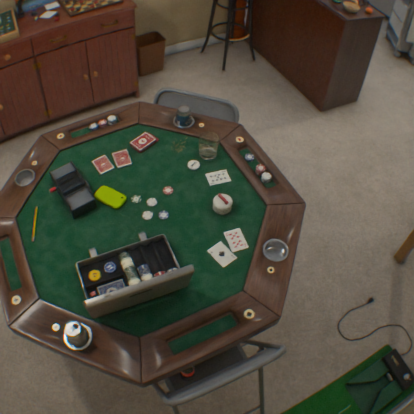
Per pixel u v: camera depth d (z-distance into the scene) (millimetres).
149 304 1378
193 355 1269
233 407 1859
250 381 1946
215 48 3670
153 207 1620
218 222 1595
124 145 1812
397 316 2180
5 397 1767
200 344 1293
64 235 1518
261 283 1438
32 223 1540
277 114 3143
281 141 2965
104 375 1915
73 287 1393
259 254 1508
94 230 1540
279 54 3387
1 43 2243
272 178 1746
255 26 3528
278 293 1417
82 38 2514
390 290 2283
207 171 1745
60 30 2380
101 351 1253
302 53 3106
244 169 1749
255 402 1879
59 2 2580
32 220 1548
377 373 1926
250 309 1377
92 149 1790
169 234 1550
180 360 1256
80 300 1366
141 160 1763
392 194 2732
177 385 1510
